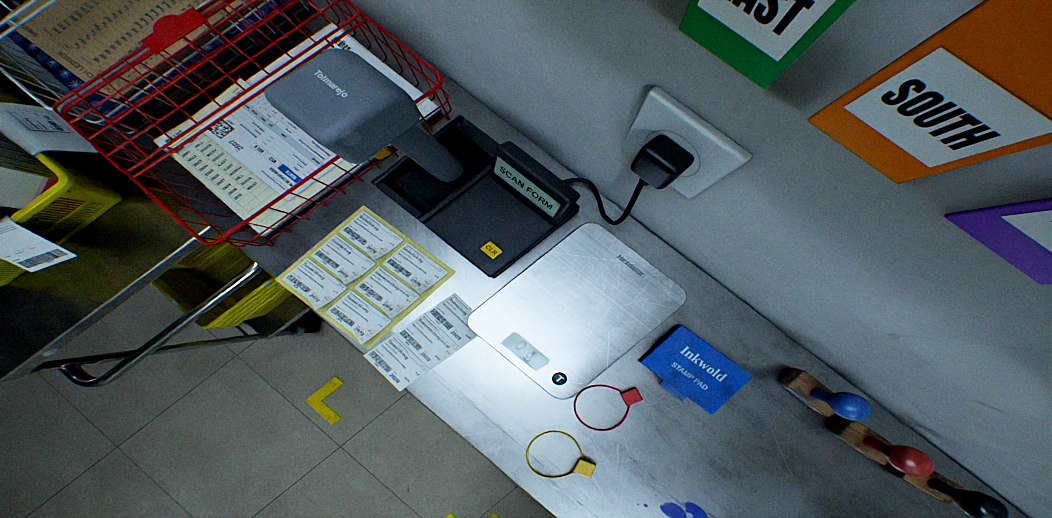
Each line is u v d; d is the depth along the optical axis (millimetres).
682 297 388
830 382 395
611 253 394
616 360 382
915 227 174
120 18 407
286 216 376
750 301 404
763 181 219
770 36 106
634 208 402
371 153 252
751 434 390
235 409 1266
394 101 227
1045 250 106
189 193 422
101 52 403
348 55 226
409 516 1226
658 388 396
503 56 307
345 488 1236
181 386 1275
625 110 254
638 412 393
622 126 274
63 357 1288
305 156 412
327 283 406
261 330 1048
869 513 381
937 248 175
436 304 406
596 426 392
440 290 408
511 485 1235
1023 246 110
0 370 538
